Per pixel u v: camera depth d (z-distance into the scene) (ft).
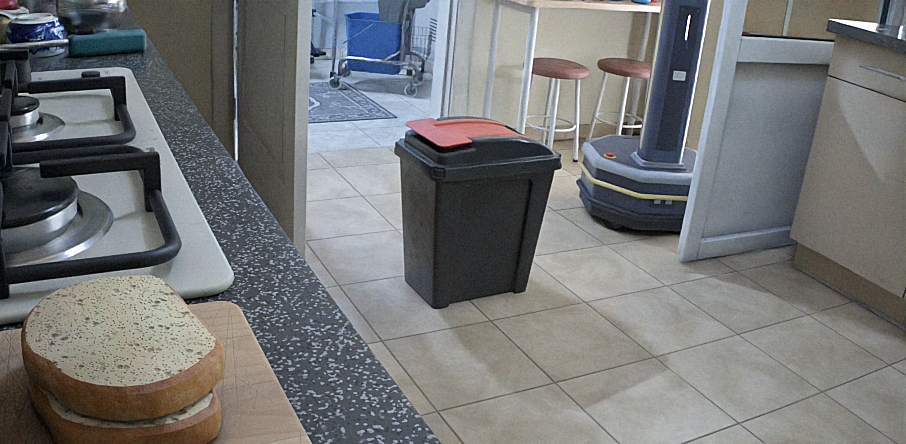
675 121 9.383
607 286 8.415
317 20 16.970
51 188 1.626
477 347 7.050
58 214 1.571
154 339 1.042
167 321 1.088
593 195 9.892
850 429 6.317
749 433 6.186
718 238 9.250
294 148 7.660
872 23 8.514
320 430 1.164
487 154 7.166
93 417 0.953
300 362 1.324
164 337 1.050
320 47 17.240
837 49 8.232
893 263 7.912
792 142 9.307
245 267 1.618
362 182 10.561
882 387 6.965
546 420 6.147
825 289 8.850
